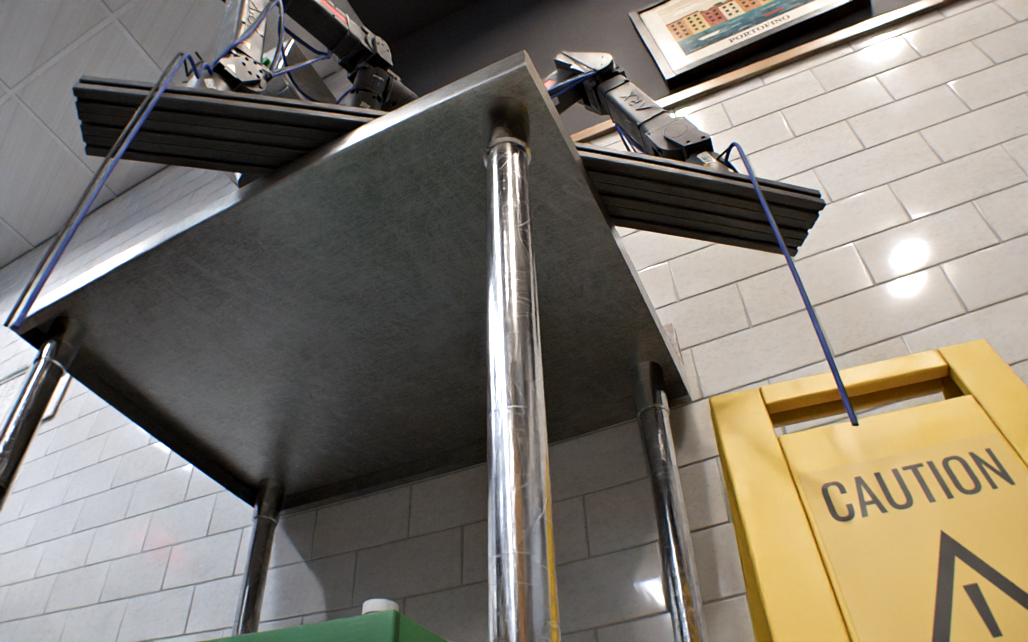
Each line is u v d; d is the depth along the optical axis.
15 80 2.630
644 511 0.999
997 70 1.193
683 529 0.864
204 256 0.877
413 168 0.793
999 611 0.413
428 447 1.189
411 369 1.043
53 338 0.918
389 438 1.169
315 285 0.918
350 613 1.111
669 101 1.559
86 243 2.895
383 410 1.113
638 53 1.776
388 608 0.631
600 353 1.026
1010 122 1.109
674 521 0.871
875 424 0.591
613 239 0.874
